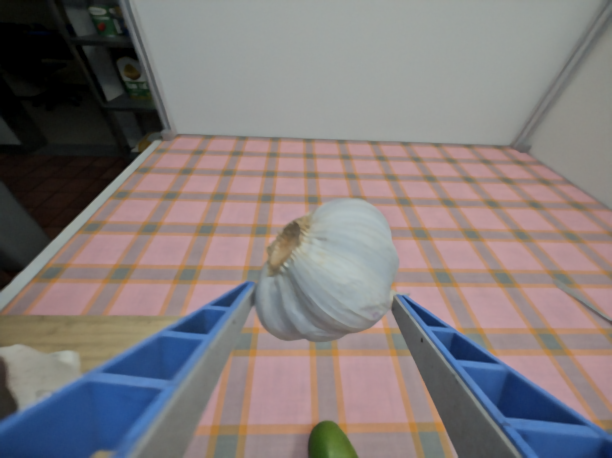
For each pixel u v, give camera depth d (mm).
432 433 291
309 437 259
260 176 690
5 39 2679
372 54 718
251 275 444
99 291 408
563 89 764
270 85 769
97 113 3219
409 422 298
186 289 418
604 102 664
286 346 357
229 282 431
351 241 73
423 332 73
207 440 278
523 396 54
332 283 69
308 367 337
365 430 290
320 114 833
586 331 394
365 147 857
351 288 69
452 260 492
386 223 86
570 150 743
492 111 835
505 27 680
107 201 580
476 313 409
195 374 51
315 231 79
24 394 222
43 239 1450
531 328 393
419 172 746
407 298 96
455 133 886
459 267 479
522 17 666
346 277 70
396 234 540
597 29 663
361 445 280
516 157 852
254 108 816
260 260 470
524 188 705
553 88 768
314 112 828
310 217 87
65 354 314
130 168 696
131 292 409
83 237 494
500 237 548
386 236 79
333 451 236
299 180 683
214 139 851
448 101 811
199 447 273
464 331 385
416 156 824
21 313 375
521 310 416
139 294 407
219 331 66
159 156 747
